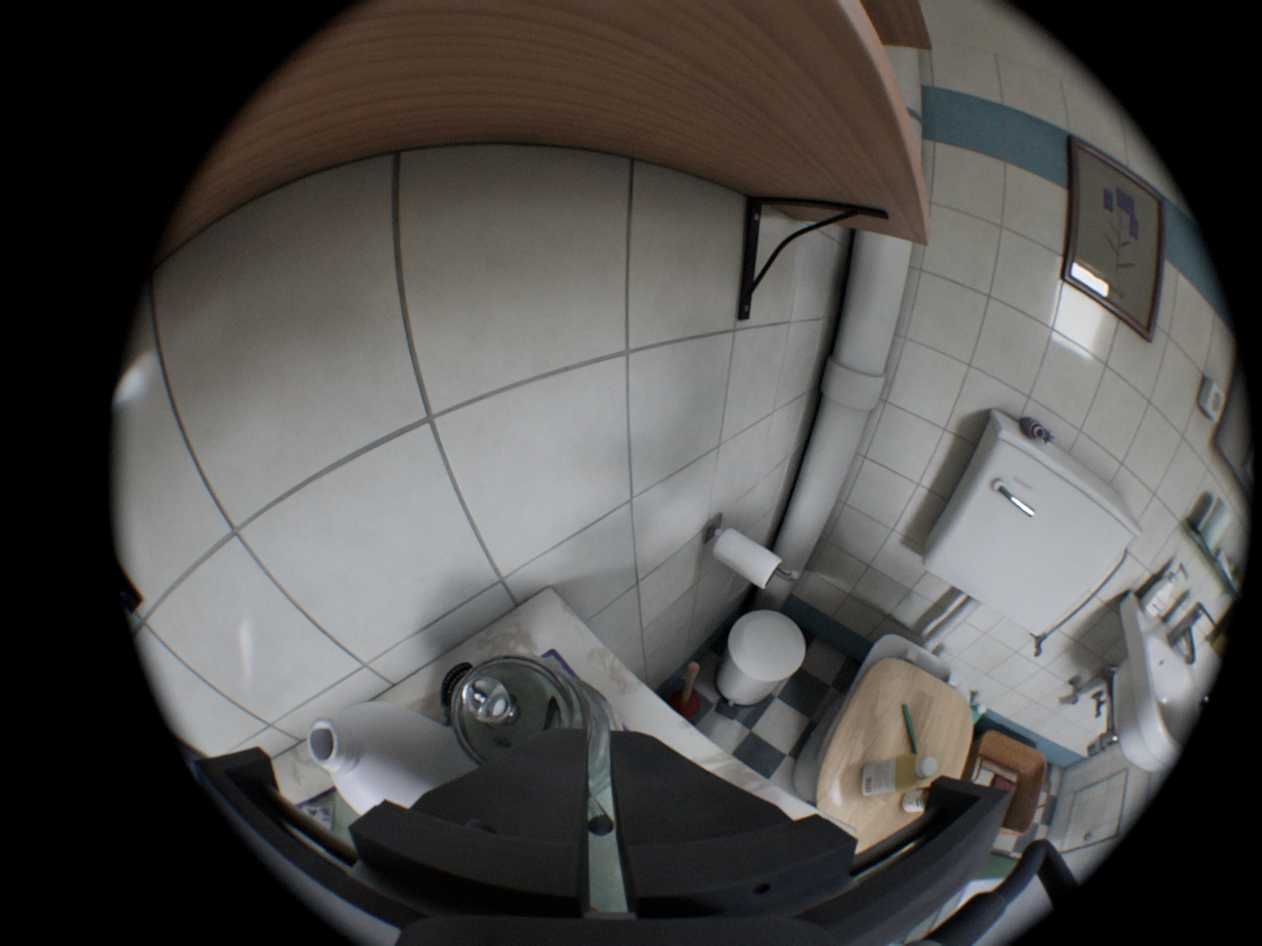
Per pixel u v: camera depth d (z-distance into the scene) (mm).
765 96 64
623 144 124
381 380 116
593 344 214
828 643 1052
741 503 587
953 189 307
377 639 152
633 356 247
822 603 998
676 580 518
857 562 842
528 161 112
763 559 459
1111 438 243
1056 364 312
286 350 65
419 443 147
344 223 62
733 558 478
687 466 385
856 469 743
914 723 440
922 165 319
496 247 131
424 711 160
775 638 774
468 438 172
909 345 536
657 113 86
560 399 214
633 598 430
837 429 616
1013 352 377
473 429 172
